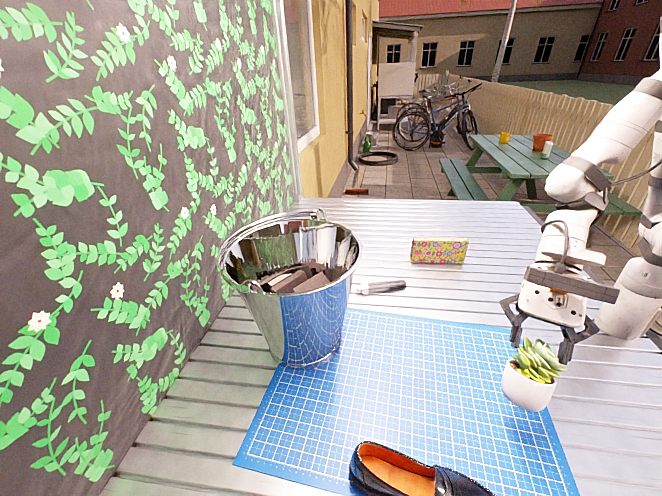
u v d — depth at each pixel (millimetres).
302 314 565
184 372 717
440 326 809
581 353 723
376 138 6185
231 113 909
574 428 578
